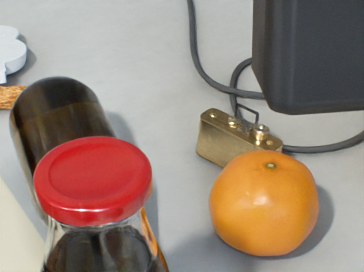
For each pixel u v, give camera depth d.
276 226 0.516
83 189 0.376
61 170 0.385
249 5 0.767
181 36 0.730
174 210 0.576
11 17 0.751
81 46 0.718
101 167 0.386
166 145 0.625
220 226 0.530
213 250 0.549
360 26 0.186
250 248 0.526
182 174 0.602
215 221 0.533
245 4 0.768
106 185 0.377
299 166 0.533
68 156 0.392
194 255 0.546
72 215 0.368
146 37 0.728
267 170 0.524
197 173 0.603
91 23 0.744
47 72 0.691
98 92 0.672
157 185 0.594
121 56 0.708
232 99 0.657
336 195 0.587
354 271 0.537
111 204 0.368
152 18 0.750
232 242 0.532
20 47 0.686
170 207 0.578
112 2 0.769
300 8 0.183
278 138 0.587
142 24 0.743
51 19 0.748
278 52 0.188
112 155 0.392
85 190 0.375
